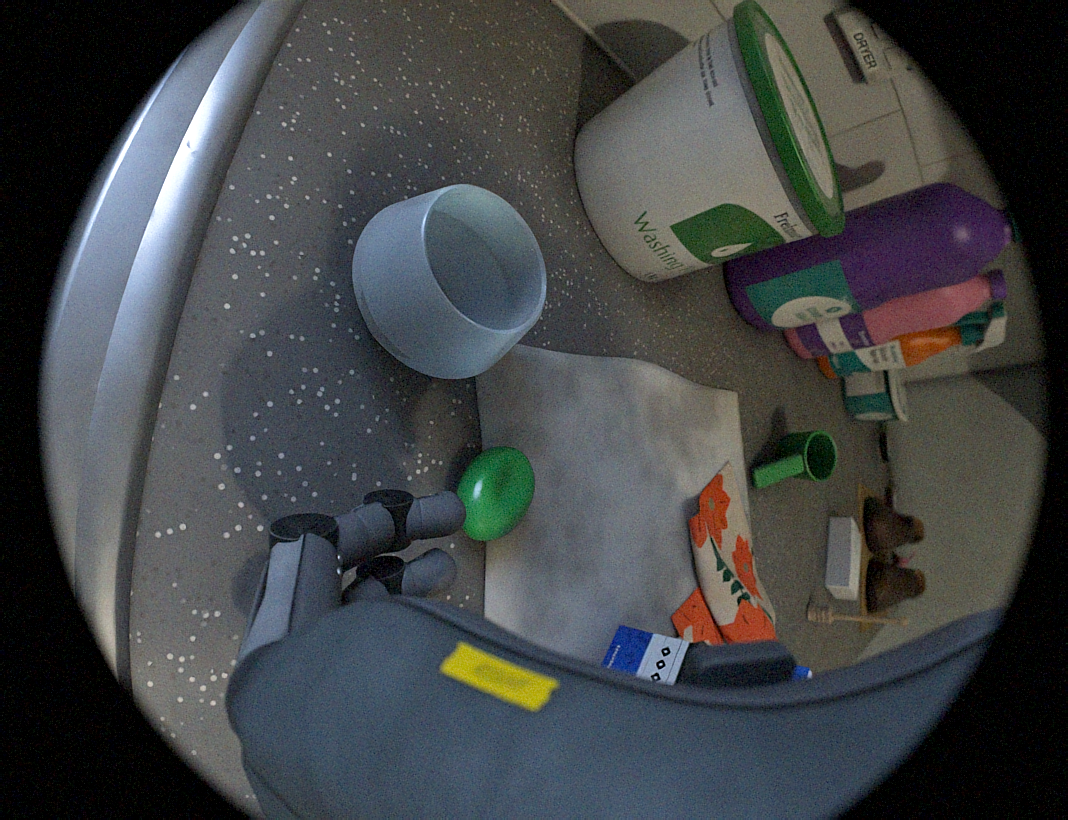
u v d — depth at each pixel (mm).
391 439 176
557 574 227
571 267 269
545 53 282
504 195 237
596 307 281
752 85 190
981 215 287
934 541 999
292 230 158
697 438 349
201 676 119
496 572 200
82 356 107
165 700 110
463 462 198
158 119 124
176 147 129
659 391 318
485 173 230
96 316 111
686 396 344
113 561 106
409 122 200
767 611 338
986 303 664
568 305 262
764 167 210
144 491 117
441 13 222
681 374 346
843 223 257
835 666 573
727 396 398
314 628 54
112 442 110
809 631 499
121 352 114
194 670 118
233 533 133
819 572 546
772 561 433
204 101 135
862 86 336
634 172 252
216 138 137
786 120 189
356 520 113
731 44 199
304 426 154
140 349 118
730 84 201
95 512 104
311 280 161
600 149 266
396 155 193
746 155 211
